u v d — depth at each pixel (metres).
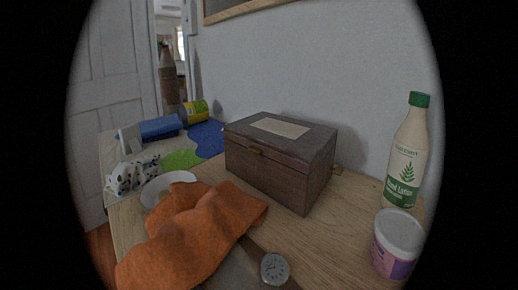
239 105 0.675
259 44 0.545
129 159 0.457
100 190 1.307
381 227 0.197
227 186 0.309
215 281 0.198
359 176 0.377
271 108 0.562
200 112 0.692
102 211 1.323
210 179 0.381
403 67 0.299
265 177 0.324
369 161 0.380
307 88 0.459
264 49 0.535
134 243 0.236
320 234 0.253
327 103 0.428
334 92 0.410
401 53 0.296
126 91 1.361
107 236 1.240
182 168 0.419
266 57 0.536
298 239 0.248
